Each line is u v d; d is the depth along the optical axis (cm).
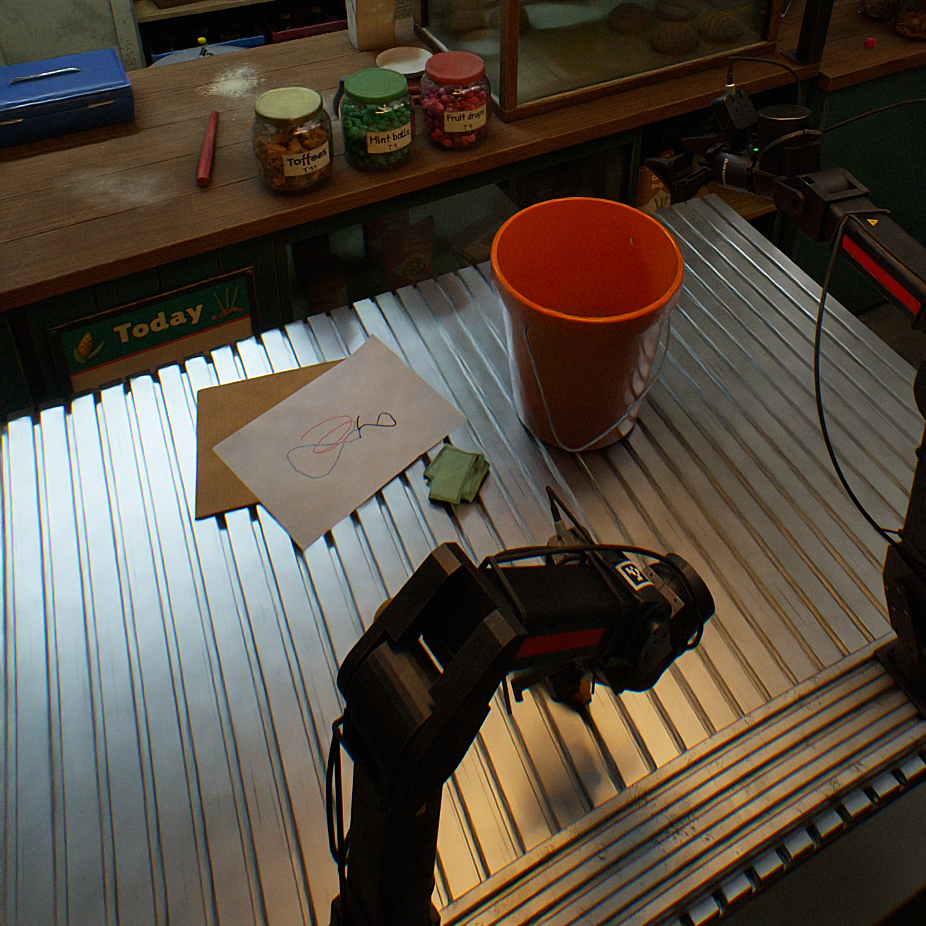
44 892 96.4
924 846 148.9
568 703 109.5
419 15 212.5
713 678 113.6
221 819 100.5
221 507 128.2
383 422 140.0
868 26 239.9
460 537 126.8
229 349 152.0
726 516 129.5
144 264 151.4
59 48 306.9
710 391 147.5
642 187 213.4
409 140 170.0
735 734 104.9
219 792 102.3
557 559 98.7
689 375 150.1
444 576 70.7
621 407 133.4
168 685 110.5
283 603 118.0
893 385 150.4
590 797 102.4
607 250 144.4
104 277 149.1
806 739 105.4
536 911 92.5
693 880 94.8
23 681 111.2
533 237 141.6
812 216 109.4
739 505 131.0
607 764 106.0
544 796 102.9
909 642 105.5
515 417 141.9
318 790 102.4
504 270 136.6
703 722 109.8
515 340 130.6
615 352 125.1
